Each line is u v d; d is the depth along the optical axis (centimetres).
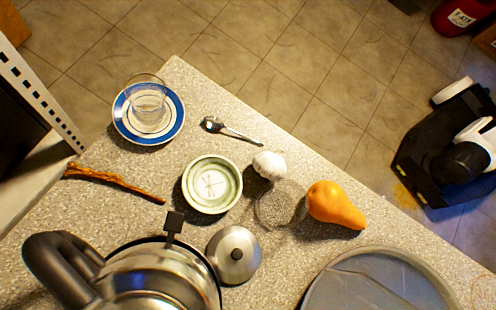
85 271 28.5
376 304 54.0
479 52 209.9
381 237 58.0
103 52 150.9
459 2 186.8
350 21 192.2
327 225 56.2
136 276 24.4
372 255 56.2
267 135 58.3
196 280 27.2
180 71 57.7
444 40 205.8
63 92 141.6
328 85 175.8
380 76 186.0
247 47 170.4
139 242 46.6
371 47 190.4
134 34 157.2
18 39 139.9
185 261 36.3
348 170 164.2
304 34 181.6
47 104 61.2
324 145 164.9
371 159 169.2
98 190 49.1
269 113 162.6
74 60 146.7
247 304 49.6
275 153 52.7
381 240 57.8
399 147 175.4
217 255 49.2
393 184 168.0
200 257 48.0
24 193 79.7
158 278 24.6
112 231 48.0
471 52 208.3
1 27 129.3
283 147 58.4
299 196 56.5
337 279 53.6
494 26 197.6
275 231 53.8
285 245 53.5
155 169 51.9
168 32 161.8
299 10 185.5
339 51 184.1
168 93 54.7
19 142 75.6
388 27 197.9
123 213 49.0
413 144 158.7
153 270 25.2
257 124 58.4
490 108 172.1
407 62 193.7
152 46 157.6
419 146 157.5
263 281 51.1
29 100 56.2
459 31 200.5
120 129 50.9
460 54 205.6
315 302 51.7
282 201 54.2
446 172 142.6
